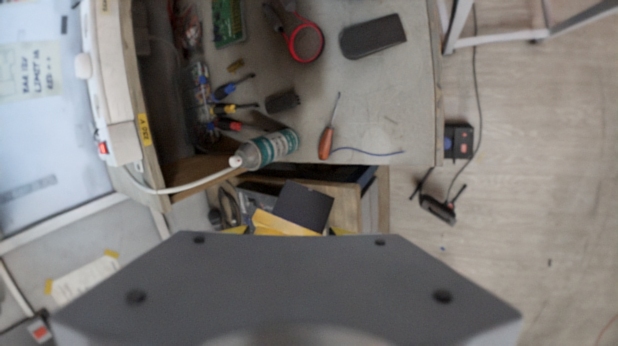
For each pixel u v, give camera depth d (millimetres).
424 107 357
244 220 635
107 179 512
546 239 847
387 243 114
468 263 1122
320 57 426
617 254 596
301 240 118
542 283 891
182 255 87
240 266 83
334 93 435
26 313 282
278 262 89
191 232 119
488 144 919
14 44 266
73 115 425
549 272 860
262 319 52
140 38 499
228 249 99
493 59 799
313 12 401
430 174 1115
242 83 550
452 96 948
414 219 1233
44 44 332
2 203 276
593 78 559
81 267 439
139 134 296
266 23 461
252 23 479
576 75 606
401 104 376
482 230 1036
